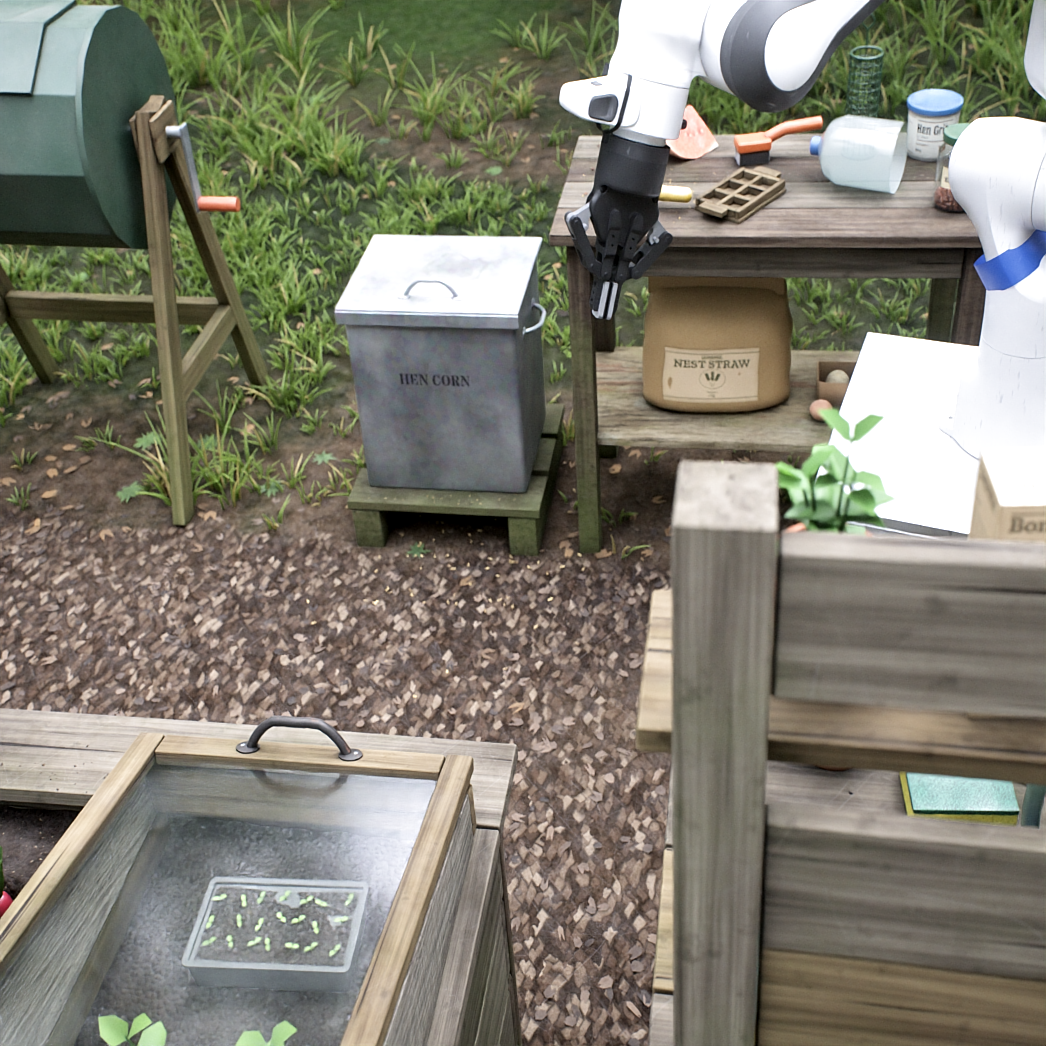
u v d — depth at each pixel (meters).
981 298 2.591
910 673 0.757
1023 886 0.839
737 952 0.896
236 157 5.066
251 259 4.386
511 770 1.730
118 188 3.003
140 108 3.099
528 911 2.312
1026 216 1.622
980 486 0.832
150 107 3.047
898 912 0.870
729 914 0.877
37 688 2.841
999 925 0.861
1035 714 0.758
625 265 1.414
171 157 3.123
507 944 1.841
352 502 3.081
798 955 0.911
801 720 0.883
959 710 0.765
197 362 3.285
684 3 1.296
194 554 3.164
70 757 1.801
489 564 3.064
